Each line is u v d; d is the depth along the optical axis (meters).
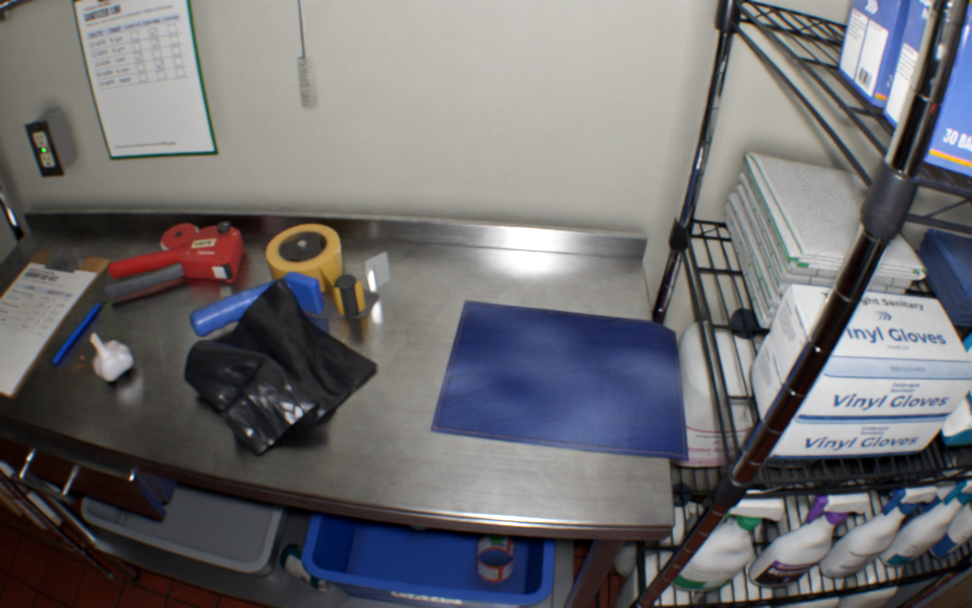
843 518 0.642
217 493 1.224
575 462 0.619
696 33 0.654
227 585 1.060
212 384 0.643
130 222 0.907
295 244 0.806
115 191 0.892
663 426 0.652
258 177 0.860
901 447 0.504
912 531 0.720
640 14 0.648
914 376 0.431
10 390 0.631
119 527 0.997
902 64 0.309
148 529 1.126
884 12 0.319
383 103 0.765
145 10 0.623
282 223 0.887
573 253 0.884
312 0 0.663
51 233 0.921
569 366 0.718
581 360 0.725
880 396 0.450
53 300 0.775
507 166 0.820
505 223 0.868
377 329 0.759
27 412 0.612
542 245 0.877
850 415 0.471
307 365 0.680
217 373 0.639
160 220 0.899
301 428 0.640
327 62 0.725
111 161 0.847
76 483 0.668
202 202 0.900
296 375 0.663
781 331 0.532
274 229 0.896
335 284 0.819
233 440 0.620
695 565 0.734
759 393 0.573
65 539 1.063
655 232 0.872
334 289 0.742
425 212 0.885
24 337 0.710
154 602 1.215
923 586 0.933
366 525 1.199
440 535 1.191
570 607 0.860
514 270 0.852
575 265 0.863
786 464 0.944
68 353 0.698
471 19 0.675
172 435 0.617
